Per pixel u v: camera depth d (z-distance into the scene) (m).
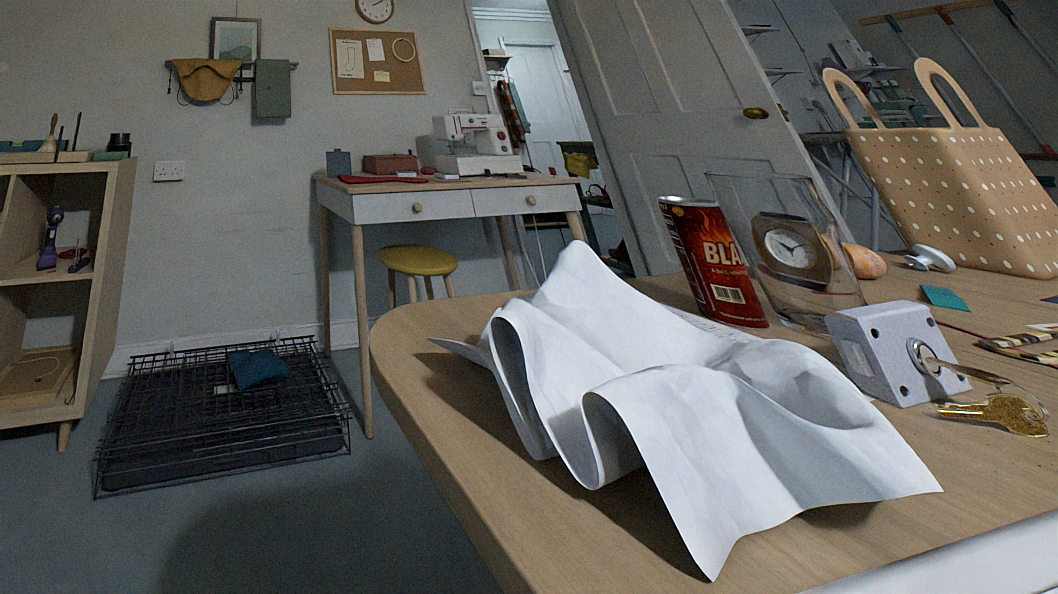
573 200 1.498
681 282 0.488
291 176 1.845
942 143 0.542
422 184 1.413
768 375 0.241
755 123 1.621
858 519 0.193
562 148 2.695
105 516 0.909
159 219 1.675
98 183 1.687
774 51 2.796
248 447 1.082
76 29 1.935
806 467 0.197
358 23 2.249
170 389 1.334
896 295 0.441
